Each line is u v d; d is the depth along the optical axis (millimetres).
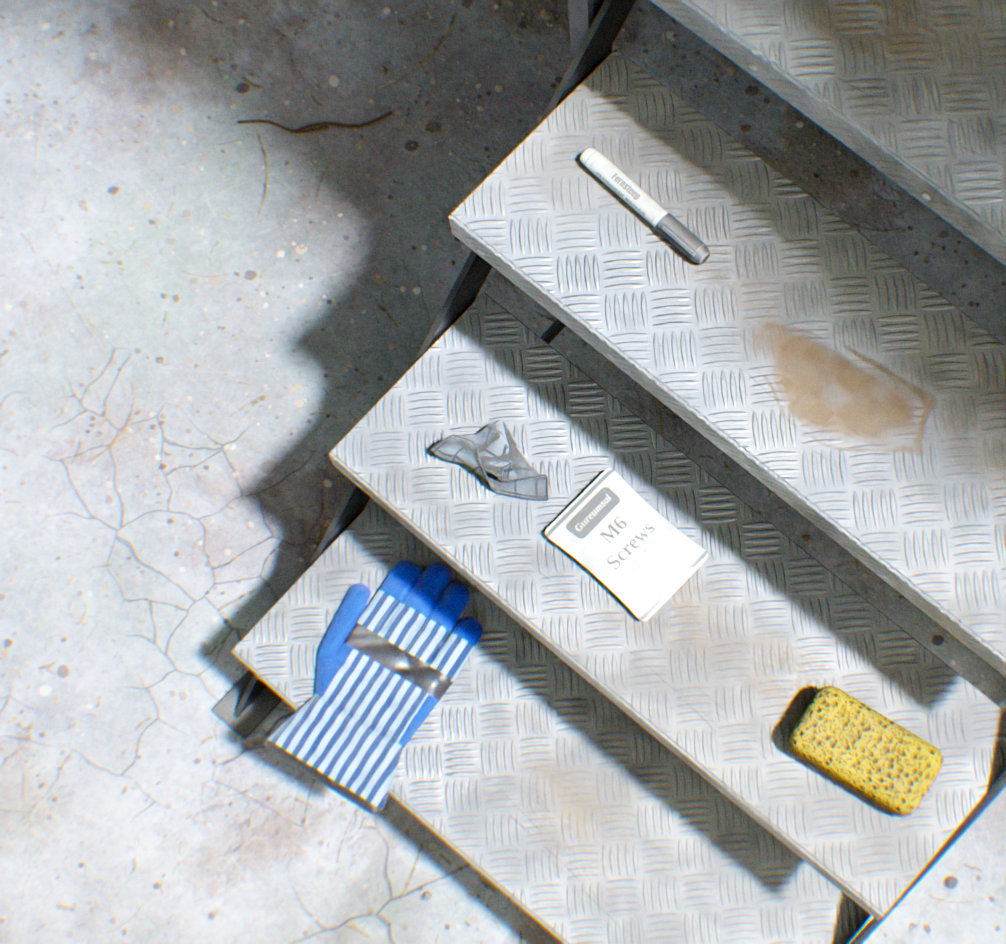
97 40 2427
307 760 1898
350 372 2283
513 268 1644
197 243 2335
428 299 2313
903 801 1663
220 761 2130
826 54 1477
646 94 1699
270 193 2358
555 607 1762
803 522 2227
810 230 1657
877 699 1736
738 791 1708
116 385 2275
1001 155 1450
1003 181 1443
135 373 2280
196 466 2243
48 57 2419
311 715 1918
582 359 2290
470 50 2423
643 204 1645
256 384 2277
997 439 1597
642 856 1894
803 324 1629
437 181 2364
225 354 2289
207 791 2118
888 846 1693
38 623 2179
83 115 2392
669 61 2420
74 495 2230
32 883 2080
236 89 2404
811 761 1688
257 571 2202
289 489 2235
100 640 2173
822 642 1753
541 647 1962
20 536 2212
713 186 1670
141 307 2308
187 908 2075
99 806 2110
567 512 1778
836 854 1690
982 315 2312
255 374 2281
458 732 1933
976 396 1610
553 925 1870
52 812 2107
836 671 1745
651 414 2269
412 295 2315
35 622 2179
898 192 2364
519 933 2072
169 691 2155
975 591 1555
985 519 1575
